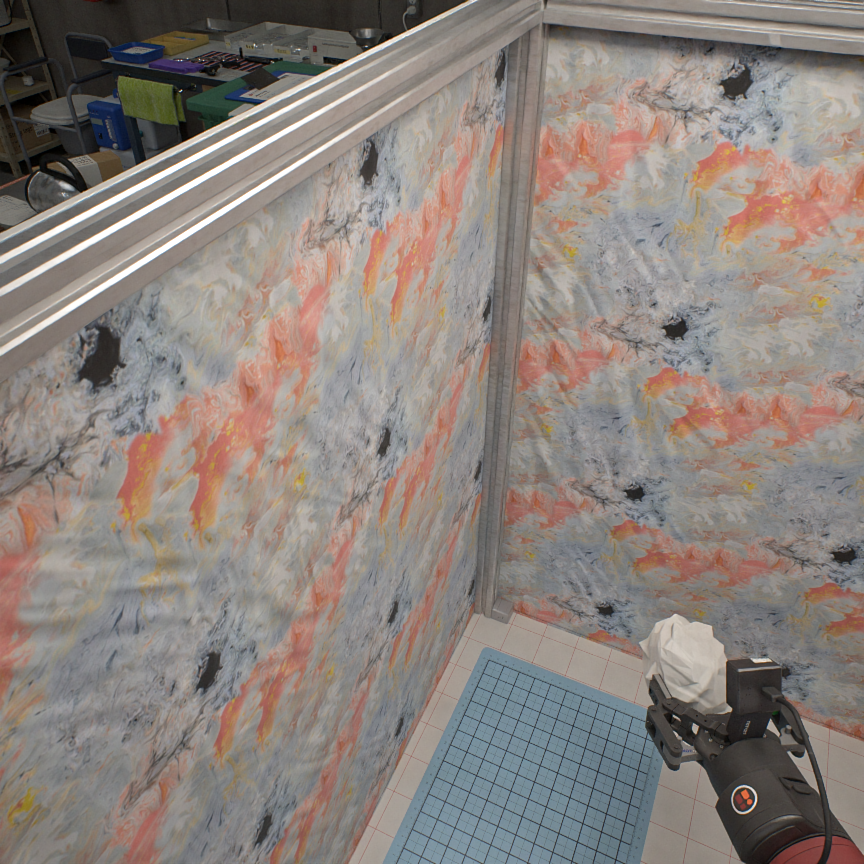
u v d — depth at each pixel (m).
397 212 0.574
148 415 0.377
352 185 0.501
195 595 0.461
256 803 0.636
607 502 1.019
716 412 0.864
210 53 3.491
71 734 0.390
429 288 0.677
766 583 0.985
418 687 1.044
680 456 0.922
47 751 0.376
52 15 4.400
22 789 0.367
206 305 0.395
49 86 4.665
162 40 3.641
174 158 0.340
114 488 0.369
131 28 4.200
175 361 0.385
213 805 0.562
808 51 0.623
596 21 0.650
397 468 0.728
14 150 4.627
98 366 0.337
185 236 0.324
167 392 0.386
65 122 4.169
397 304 0.621
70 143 4.353
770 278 0.747
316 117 0.389
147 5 4.063
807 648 1.022
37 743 0.368
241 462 0.468
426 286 0.669
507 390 0.938
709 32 0.619
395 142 0.540
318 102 0.402
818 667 1.035
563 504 1.057
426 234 0.637
